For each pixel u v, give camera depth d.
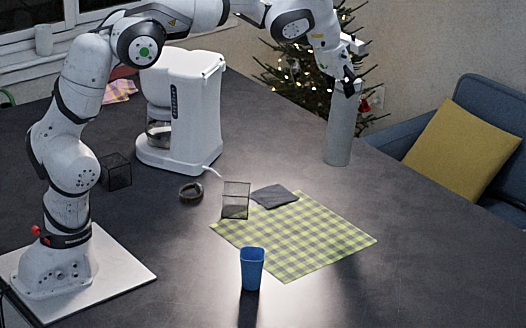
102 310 2.245
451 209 2.706
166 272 2.389
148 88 2.758
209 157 2.860
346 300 2.313
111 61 2.143
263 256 2.325
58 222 2.239
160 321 2.217
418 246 2.533
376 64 4.464
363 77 4.562
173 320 2.222
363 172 2.878
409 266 2.450
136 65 2.085
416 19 4.176
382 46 4.396
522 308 2.310
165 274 2.381
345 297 2.324
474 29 3.932
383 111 4.520
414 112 4.356
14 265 2.377
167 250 2.475
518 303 2.327
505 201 3.609
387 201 2.733
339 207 2.694
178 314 2.242
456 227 2.623
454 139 3.549
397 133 3.701
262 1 2.277
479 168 3.454
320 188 2.784
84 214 2.261
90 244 2.323
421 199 2.750
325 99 4.265
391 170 2.895
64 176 2.107
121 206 2.657
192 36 4.178
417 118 3.820
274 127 3.124
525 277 2.425
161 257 2.446
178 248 2.484
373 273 2.417
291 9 2.248
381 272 2.422
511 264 2.474
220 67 2.759
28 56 3.733
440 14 4.056
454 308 2.300
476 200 3.471
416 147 3.663
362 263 2.454
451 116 3.615
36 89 3.779
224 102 3.279
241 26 4.358
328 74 2.445
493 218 2.672
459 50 4.030
